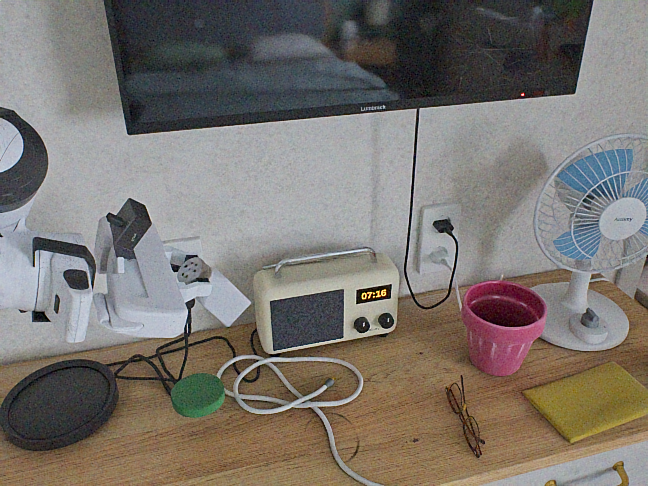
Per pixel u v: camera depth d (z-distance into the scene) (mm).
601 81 1134
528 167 1184
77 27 847
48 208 959
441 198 1162
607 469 956
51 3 823
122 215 659
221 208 1043
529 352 1087
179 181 999
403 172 1110
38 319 646
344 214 1118
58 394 973
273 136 1006
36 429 910
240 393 1000
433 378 1029
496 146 1139
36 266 607
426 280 1251
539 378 1027
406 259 1129
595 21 1069
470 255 1252
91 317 1075
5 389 1010
